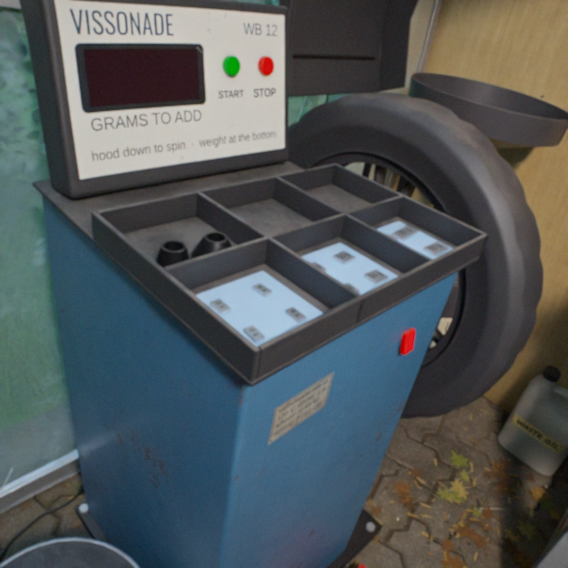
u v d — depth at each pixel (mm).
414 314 634
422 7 1356
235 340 393
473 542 1168
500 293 713
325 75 948
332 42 936
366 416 700
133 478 733
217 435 487
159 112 643
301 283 519
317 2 866
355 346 548
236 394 437
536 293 735
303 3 846
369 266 589
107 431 755
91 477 931
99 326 638
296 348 420
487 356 758
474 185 695
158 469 640
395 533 1166
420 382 881
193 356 474
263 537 646
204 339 429
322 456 650
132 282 524
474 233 651
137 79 607
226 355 410
